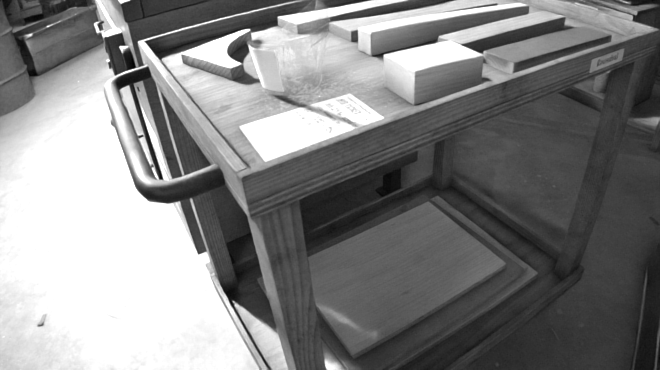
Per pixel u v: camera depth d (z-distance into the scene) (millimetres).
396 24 694
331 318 960
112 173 1914
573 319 1160
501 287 1032
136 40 881
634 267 1286
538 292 1062
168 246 1505
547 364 1058
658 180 1637
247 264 1182
